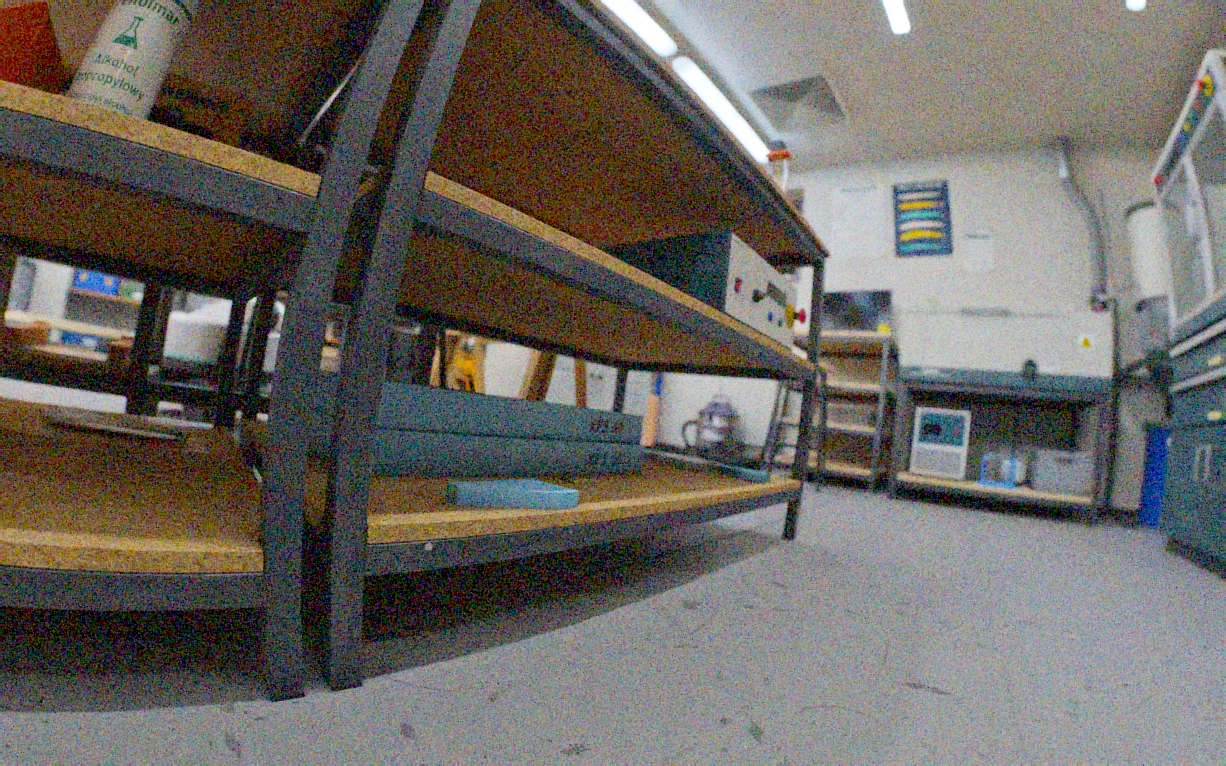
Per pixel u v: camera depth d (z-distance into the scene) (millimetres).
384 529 370
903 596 747
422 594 574
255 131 715
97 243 464
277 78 558
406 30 340
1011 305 2404
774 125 2945
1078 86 1631
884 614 662
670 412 4028
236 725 242
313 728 273
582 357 1459
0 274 255
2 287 265
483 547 448
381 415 559
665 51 2301
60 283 2636
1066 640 490
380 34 324
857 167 3184
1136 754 210
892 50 1971
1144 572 770
